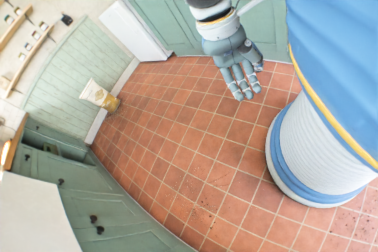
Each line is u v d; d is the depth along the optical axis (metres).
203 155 0.953
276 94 0.941
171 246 0.588
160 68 1.541
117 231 0.491
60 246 0.216
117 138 1.350
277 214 0.678
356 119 0.109
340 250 0.479
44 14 0.617
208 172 0.897
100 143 1.452
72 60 1.070
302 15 0.103
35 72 0.767
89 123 1.464
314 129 0.314
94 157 1.342
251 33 0.841
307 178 0.452
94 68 1.326
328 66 0.109
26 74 0.690
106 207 0.620
